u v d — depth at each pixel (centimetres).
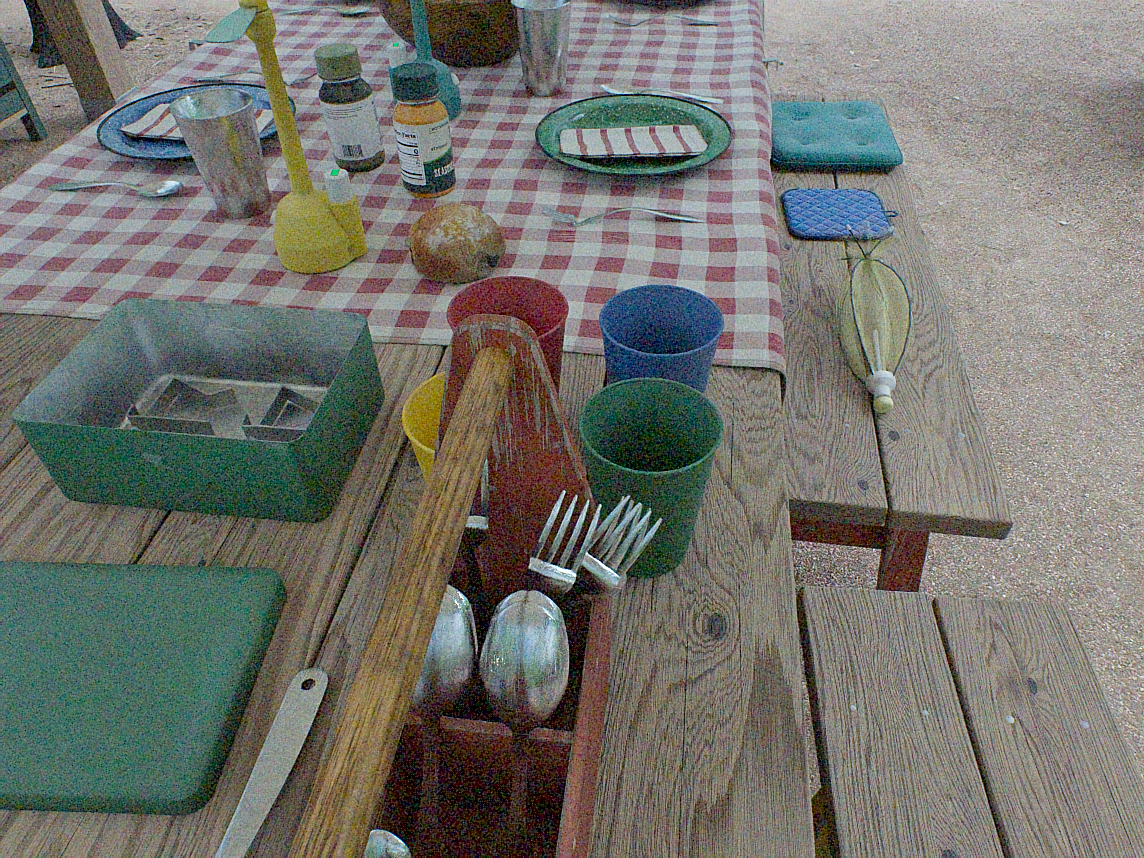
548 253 89.4
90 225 95.6
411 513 62.0
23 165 282.0
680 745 48.3
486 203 98.1
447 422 37.6
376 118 102.6
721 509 61.8
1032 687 82.9
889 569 133.7
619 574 40.7
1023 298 213.2
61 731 47.8
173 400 72.0
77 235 93.9
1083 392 185.5
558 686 35.6
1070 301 211.8
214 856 44.2
